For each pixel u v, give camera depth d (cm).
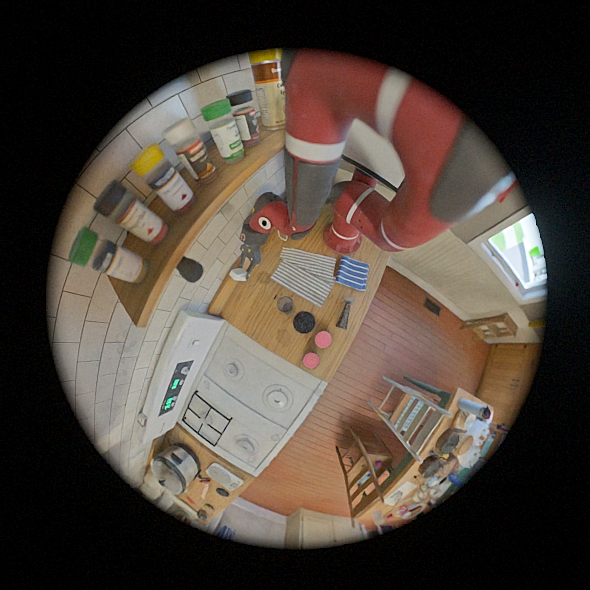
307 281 68.6
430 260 115.9
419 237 16.1
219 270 56.5
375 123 5.8
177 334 41.8
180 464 39.3
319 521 80.8
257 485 113.4
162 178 11.5
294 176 20.2
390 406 131.3
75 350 12.7
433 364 136.9
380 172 29.7
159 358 40.3
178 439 53.9
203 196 18.7
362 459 84.2
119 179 12.2
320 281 68.3
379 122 5.4
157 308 35.4
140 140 10.9
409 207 11.1
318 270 68.7
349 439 126.0
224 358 66.9
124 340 26.5
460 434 53.5
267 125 21.8
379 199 32.3
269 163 44.8
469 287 101.6
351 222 40.3
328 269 69.0
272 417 60.3
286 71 5.1
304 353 62.6
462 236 72.6
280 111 18.7
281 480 115.6
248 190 45.6
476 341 135.1
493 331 96.5
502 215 37.9
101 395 19.4
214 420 59.9
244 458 55.0
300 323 64.0
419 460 42.9
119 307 23.2
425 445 59.4
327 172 17.9
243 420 59.2
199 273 20.3
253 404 61.9
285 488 111.9
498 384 87.3
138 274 15.0
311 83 5.5
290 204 27.6
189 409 58.2
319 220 75.1
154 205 19.8
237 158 19.3
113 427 22.4
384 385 138.4
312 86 5.8
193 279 19.7
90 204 9.6
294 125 11.3
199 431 56.0
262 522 78.3
